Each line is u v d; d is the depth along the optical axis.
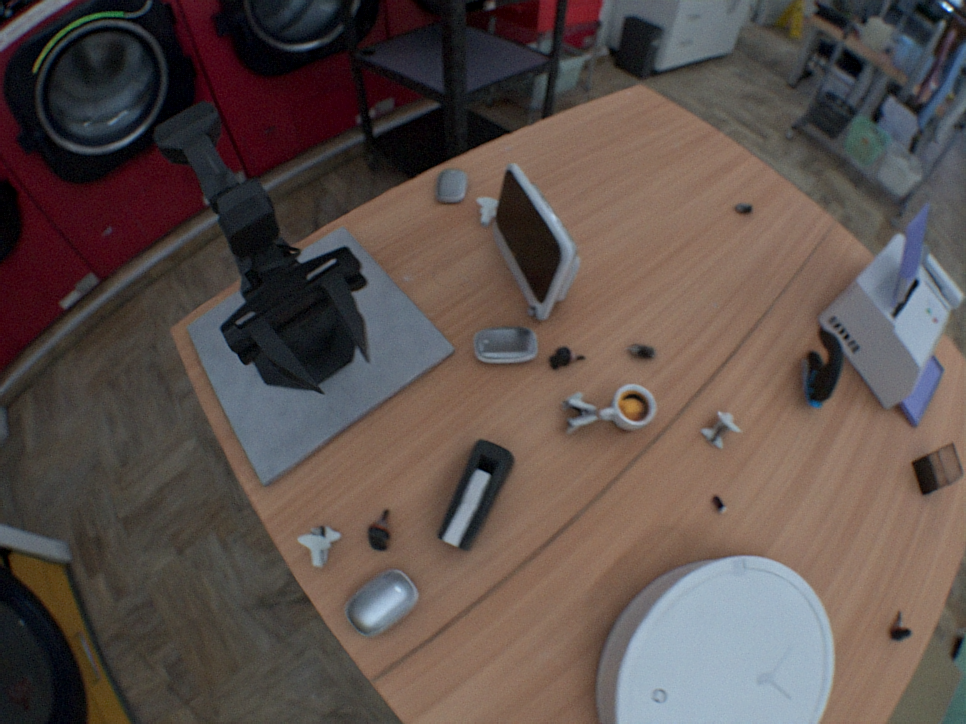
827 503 0.616
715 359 0.745
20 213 1.134
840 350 0.632
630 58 2.626
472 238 0.866
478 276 0.822
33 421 1.482
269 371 0.707
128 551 1.267
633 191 0.945
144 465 1.421
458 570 0.591
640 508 0.629
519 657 0.535
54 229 1.337
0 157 0.951
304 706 1.082
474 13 1.984
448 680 0.520
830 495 0.622
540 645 0.542
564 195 0.930
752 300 0.809
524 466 0.661
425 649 0.540
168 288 1.806
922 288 0.671
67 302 1.600
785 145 2.430
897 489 0.616
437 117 2.043
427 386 0.720
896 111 3.238
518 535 0.614
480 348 0.726
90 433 1.470
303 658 1.155
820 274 0.853
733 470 0.651
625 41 2.549
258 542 1.319
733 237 0.890
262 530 1.338
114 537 1.285
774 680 0.420
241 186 0.465
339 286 0.387
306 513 0.624
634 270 0.834
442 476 0.654
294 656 1.156
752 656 0.439
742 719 0.400
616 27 2.641
